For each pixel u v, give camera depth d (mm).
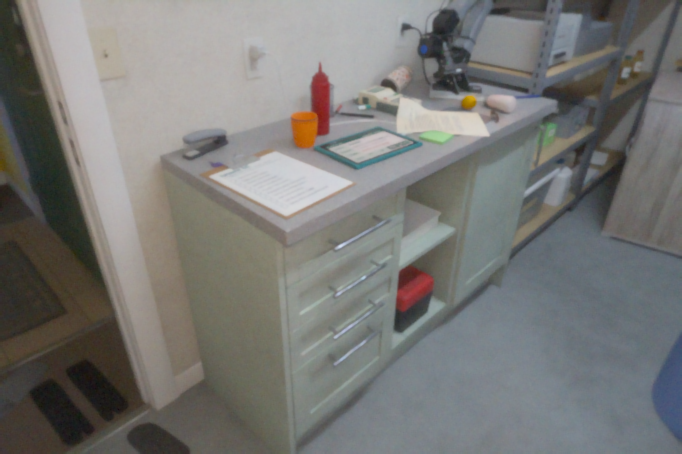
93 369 1769
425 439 1545
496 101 1609
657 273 2331
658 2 2980
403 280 1717
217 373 1600
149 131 1250
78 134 1111
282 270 1047
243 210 1046
